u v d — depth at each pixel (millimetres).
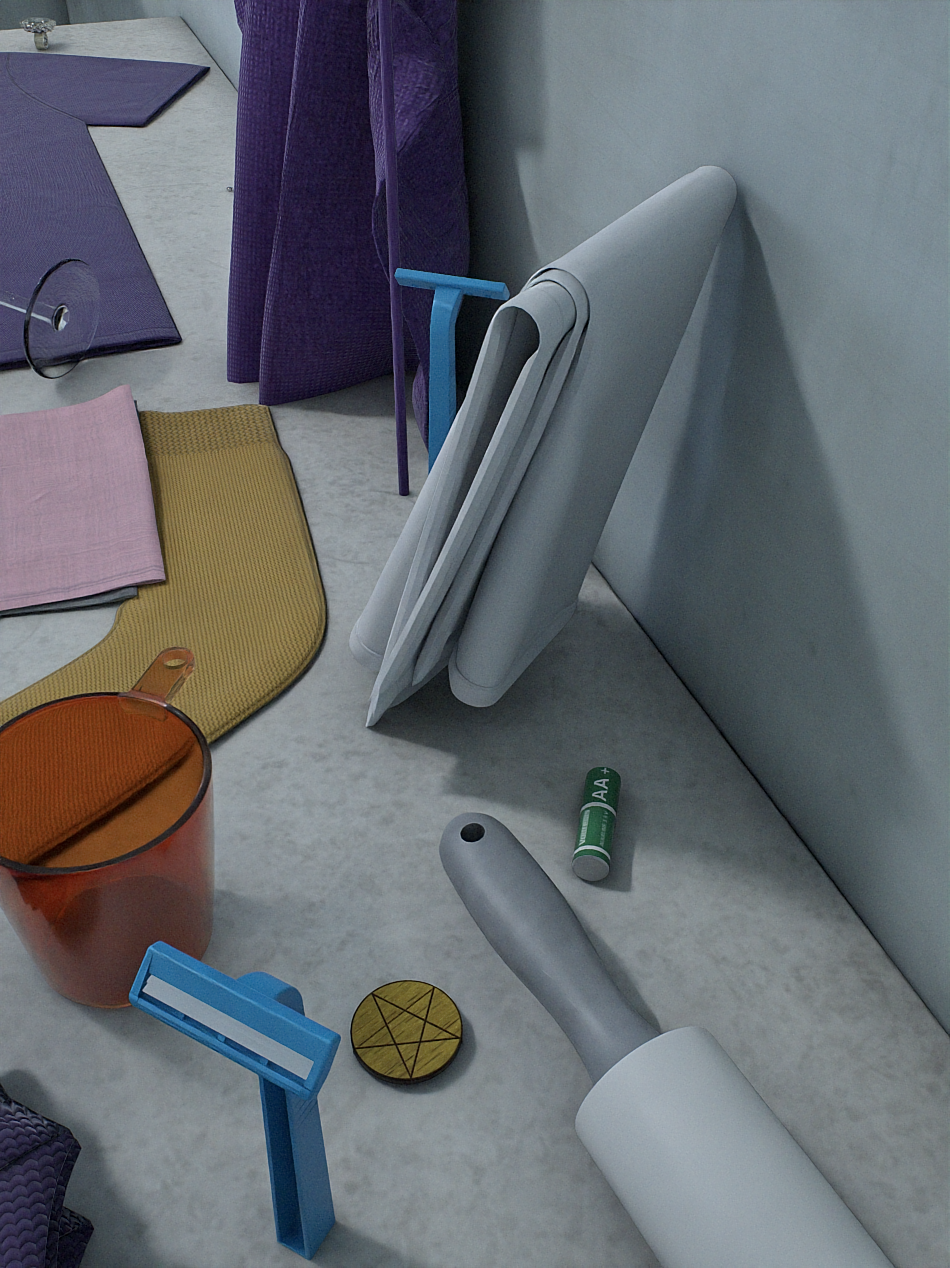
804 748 490
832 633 454
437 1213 387
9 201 971
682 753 539
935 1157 403
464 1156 401
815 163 403
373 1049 423
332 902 476
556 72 561
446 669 577
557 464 424
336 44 624
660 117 486
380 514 670
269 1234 381
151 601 603
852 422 415
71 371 781
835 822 480
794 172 414
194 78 1215
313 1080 276
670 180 489
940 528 385
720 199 434
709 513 519
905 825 438
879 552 417
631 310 410
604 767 512
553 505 439
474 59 645
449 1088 419
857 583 432
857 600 435
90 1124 407
